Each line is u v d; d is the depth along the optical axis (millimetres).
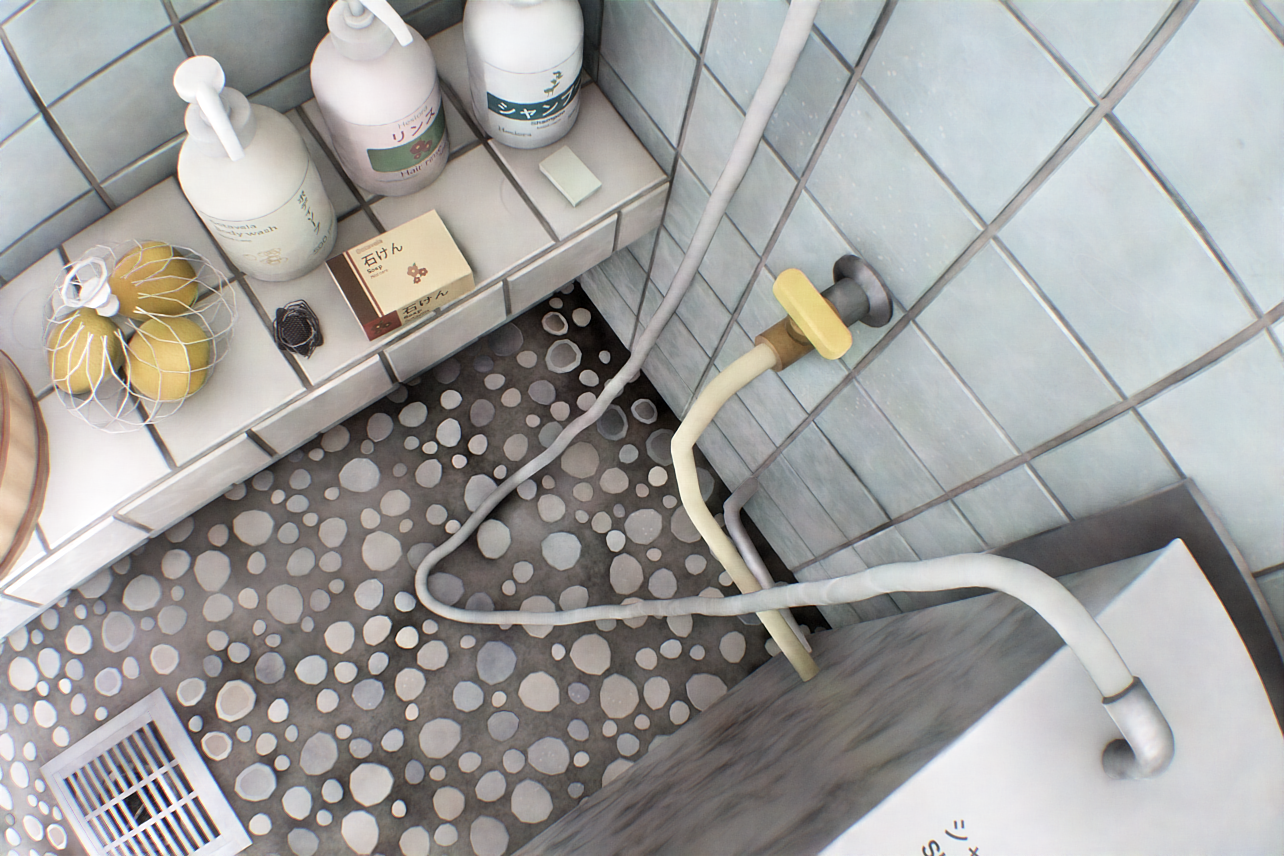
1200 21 278
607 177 730
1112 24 322
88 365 605
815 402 740
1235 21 260
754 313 745
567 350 1112
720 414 954
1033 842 346
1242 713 366
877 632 705
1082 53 345
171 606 992
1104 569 438
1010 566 354
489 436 1077
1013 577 350
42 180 610
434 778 966
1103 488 489
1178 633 374
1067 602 335
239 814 940
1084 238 404
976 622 522
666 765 791
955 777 351
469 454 1069
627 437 1090
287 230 621
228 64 645
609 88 743
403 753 972
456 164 722
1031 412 509
